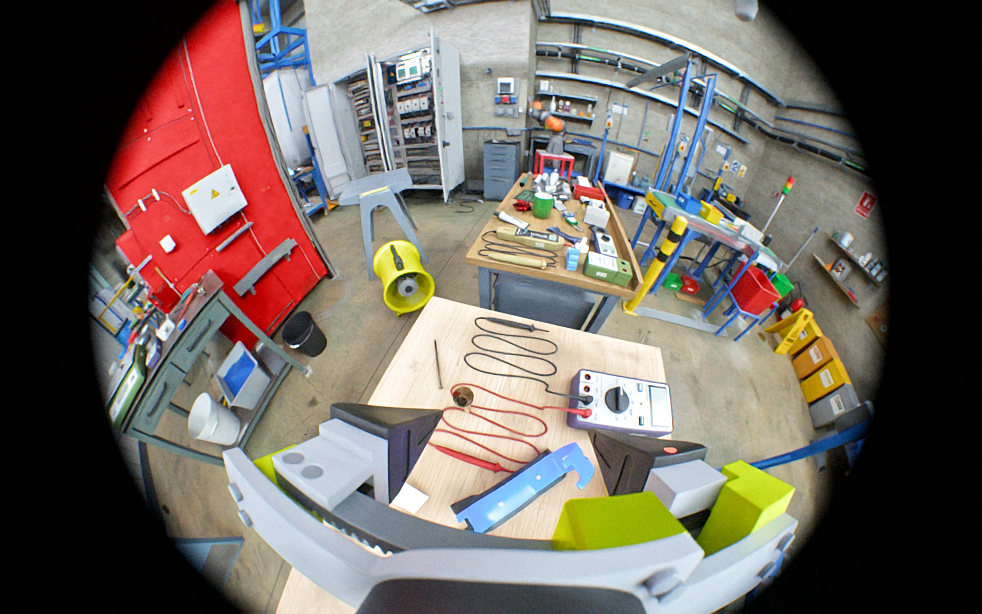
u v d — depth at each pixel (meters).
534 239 0.662
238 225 0.793
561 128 1.992
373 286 1.706
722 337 1.265
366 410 0.064
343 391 1.067
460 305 0.457
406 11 1.232
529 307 0.861
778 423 0.594
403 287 1.317
